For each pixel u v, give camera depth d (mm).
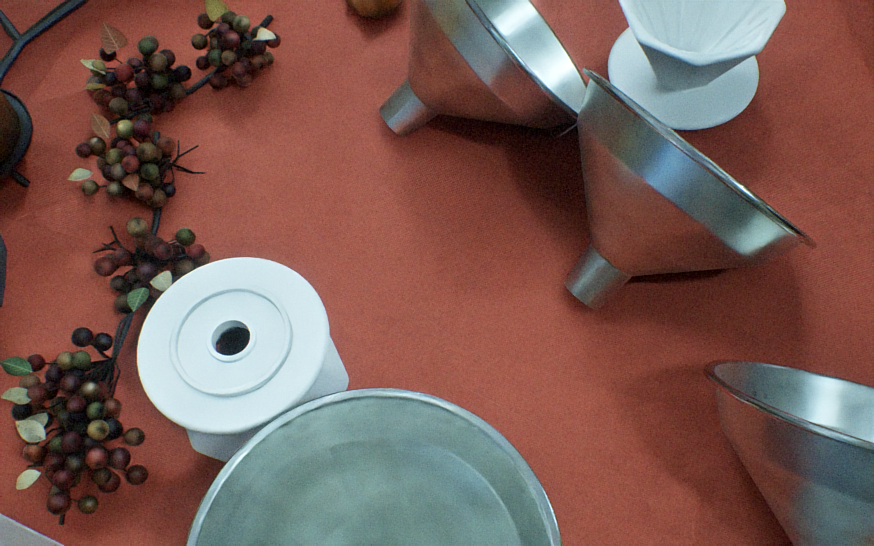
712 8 671
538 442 576
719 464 565
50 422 562
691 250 541
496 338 609
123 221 662
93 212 667
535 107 597
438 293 626
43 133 701
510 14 709
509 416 584
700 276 623
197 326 538
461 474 486
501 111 609
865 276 618
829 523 462
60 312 631
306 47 729
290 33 736
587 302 594
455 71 596
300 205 662
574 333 608
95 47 738
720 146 670
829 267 622
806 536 484
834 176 654
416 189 664
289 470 482
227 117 701
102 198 672
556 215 649
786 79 695
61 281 642
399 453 493
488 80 583
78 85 721
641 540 546
